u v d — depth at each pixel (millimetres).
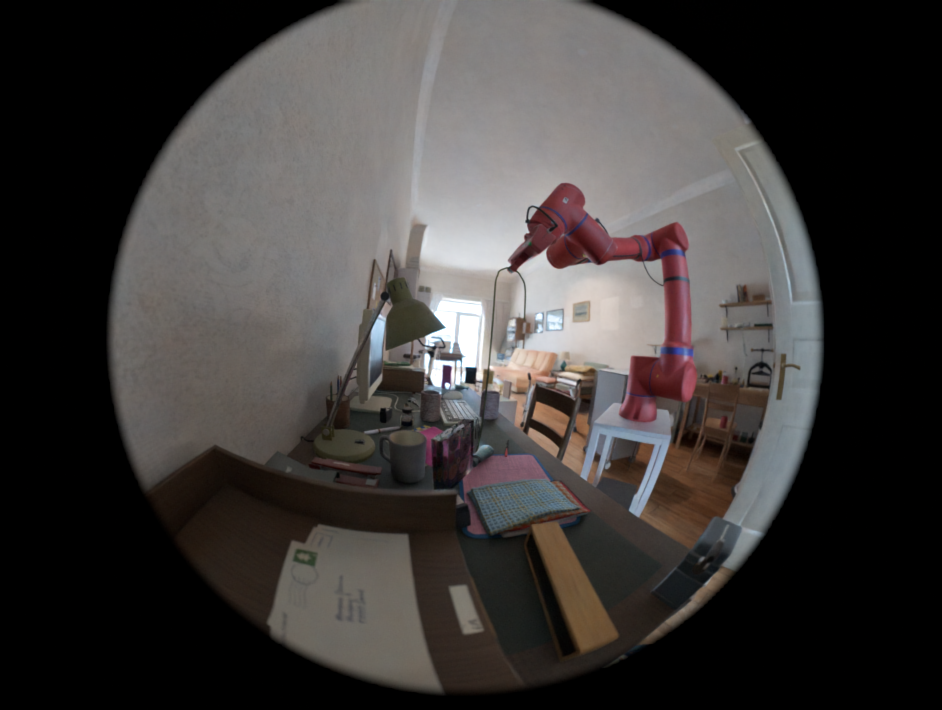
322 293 637
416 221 4260
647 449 1688
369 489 188
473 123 1719
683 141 860
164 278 66
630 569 120
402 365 1219
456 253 6039
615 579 114
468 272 7692
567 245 599
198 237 113
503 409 2182
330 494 172
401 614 70
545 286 5826
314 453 412
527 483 377
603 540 202
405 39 295
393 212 1806
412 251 4457
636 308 2942
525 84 1064
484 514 290
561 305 5086
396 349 2990
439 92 1257
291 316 450
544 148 1972
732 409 765
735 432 900
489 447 530
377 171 944
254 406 290
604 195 2576
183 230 79
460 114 1585
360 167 686
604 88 797
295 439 449
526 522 263
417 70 752
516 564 190
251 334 290
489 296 7927
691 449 1371
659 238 651
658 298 2496
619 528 218
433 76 1029
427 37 451
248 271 256
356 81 293
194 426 118
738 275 1094
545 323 5751
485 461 508
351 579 95
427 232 4771
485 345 7894
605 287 3665
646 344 2717
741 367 1086
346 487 181
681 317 579
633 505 731
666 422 653
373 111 543
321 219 513
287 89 108
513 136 1865
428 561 146
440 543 176
